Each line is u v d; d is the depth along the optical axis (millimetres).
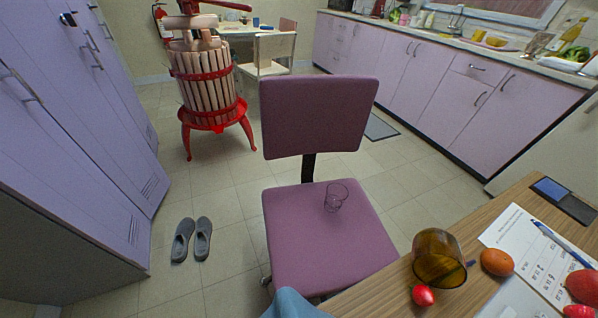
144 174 999
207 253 999
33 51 489
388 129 2030
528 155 1138
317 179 1466
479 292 309
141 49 2318
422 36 1583
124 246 750
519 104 1158
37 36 494
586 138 900
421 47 1639
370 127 2032
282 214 701
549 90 1018
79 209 573
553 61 981
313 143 723
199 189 1336
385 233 671
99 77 703
